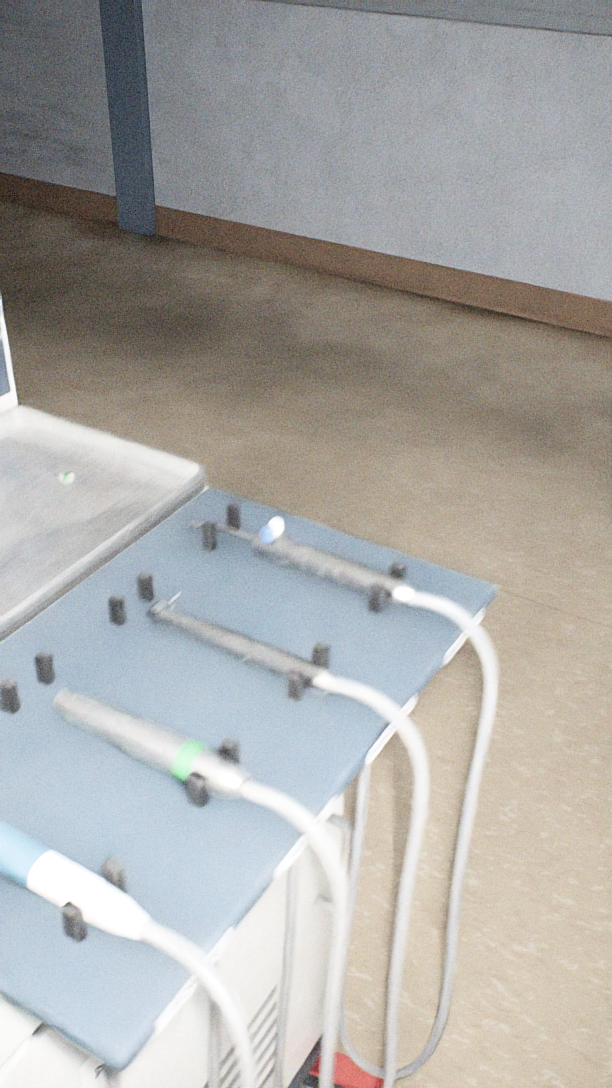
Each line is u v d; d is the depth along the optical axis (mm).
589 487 2443
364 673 685
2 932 525
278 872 562
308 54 3235
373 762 1732
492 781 1700
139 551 795
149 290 3414
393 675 683
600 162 2934
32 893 544
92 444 935
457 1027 1356
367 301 3355
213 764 591
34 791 600
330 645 707
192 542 805
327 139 3337
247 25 3295
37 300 3336
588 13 2754
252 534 815
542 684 1890
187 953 501
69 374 2904
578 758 1743
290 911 805
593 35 2790
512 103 2984
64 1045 677
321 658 674
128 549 797
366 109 3221
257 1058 1006
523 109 2976
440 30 2992
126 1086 775
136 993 499
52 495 873
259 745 631
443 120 3111
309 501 2383
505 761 1736
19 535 825
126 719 621
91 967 510
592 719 1819
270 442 2603
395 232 3367
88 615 731
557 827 1625
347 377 2905
